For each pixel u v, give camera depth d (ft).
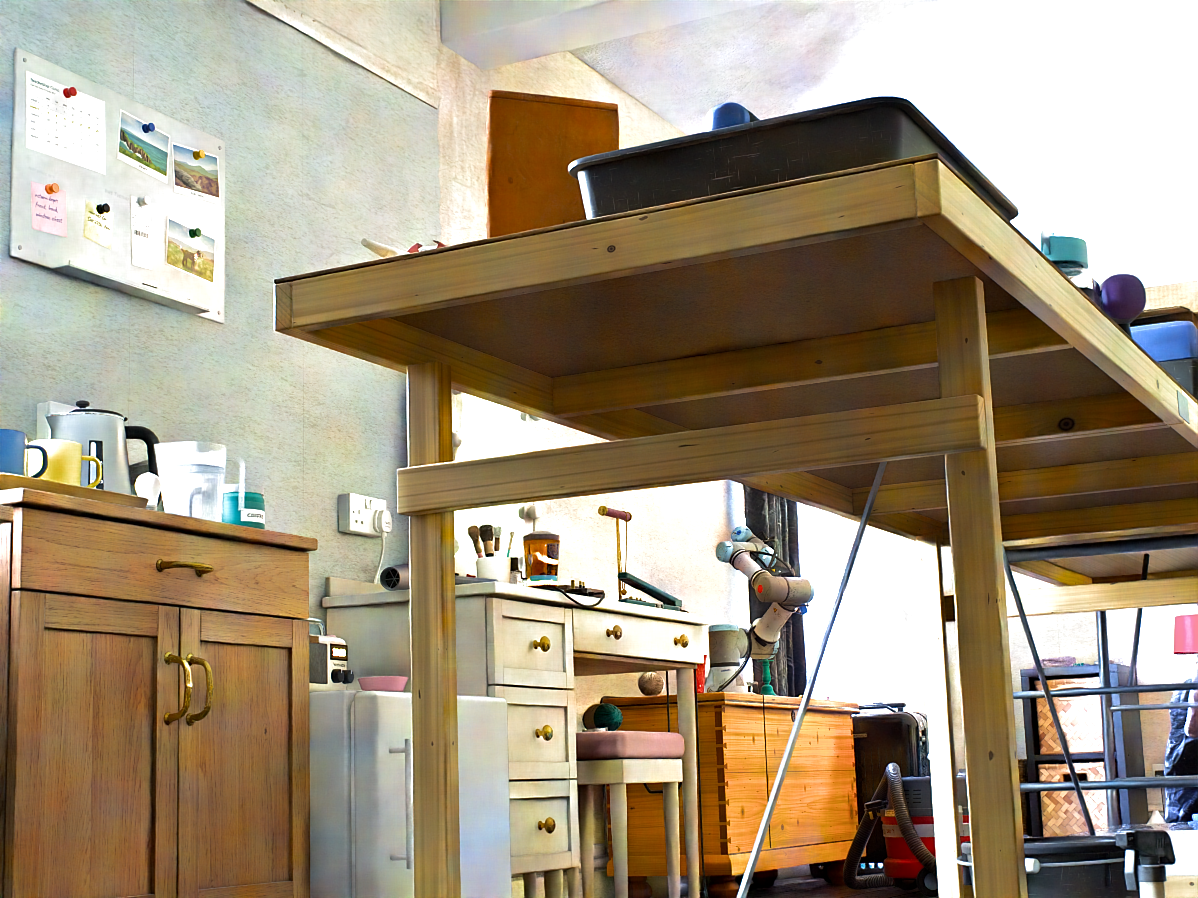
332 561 13.394
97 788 9.048
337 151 14.053
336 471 13.567
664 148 4.563
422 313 5.258
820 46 17.884
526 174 5.054
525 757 12.676
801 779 17.551
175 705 9.586
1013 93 19.288
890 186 4.119
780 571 18.525
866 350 5.619
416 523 5.205
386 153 14.672
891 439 4.519
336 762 10.715
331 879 10.613
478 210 15.890
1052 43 17.999
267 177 13.214
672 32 17.434
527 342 5.640
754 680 19.604
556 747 13.080
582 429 6.356
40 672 8.759
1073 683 25.897
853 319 5.491
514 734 12.578
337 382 13.707
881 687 23.917
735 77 18.598
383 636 12.840
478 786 11.550
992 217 4.452
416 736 5.102
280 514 12.904
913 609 25.489
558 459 4.951
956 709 26.766
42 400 10.956
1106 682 12.626
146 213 11.944
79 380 11.256
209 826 9.756
